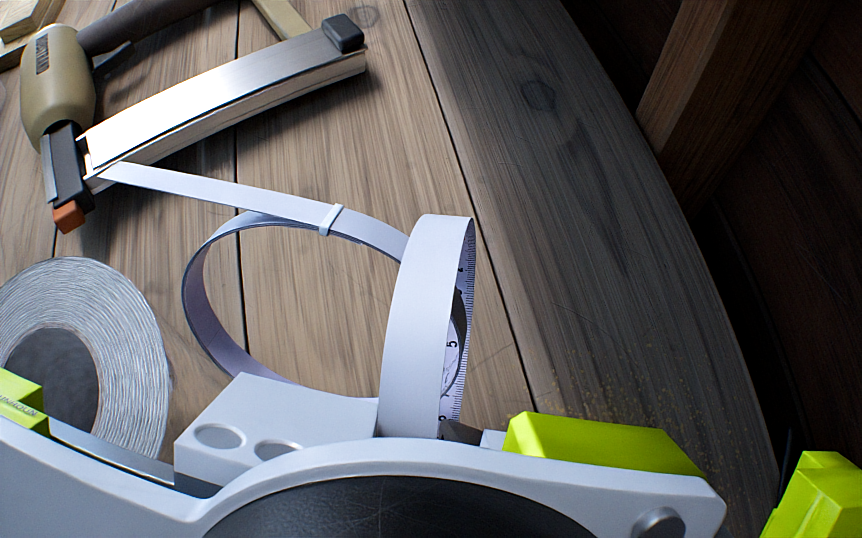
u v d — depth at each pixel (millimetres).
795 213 311
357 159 315
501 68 356
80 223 262
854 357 266
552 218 301
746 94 291
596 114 340
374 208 300
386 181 308
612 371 262
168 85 344
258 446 62
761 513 225
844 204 261
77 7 404
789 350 336
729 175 379
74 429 73
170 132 282
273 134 323
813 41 251
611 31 503
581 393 256
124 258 280
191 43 366
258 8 359
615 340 269
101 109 335
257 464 57
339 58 317
